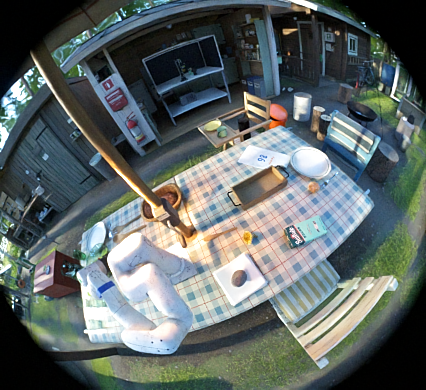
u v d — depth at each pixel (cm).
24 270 211.3
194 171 98.8
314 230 54.0
